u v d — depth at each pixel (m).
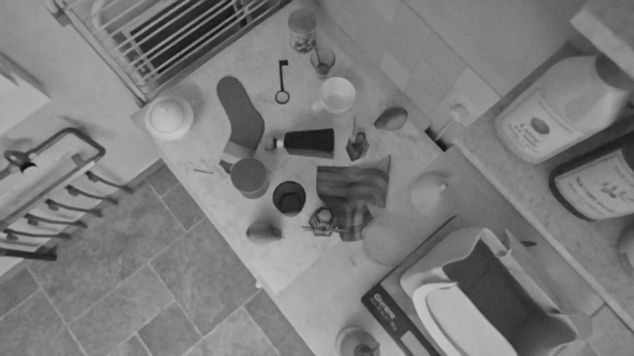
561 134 0.514
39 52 1.120
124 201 2.034
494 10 0.750
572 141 0.517
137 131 1.720
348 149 1.127
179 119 1.090
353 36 1.228
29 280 1.940
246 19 1.538
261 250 1.096
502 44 0.787
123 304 1.918
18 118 1.159
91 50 0.986
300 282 1.078
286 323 1.906
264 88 1.208
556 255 1.102
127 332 1.889
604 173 0.497
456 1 0.811
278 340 1.888
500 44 0.791
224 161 1.060
